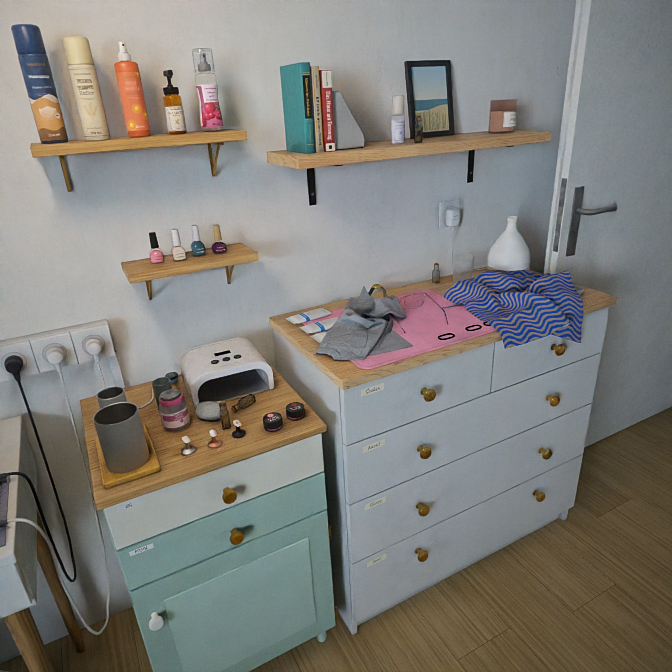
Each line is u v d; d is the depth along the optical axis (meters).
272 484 1.149
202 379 1.207
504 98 1.621
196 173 1.266
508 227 1.618
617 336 2.041
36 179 1.115
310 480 1.198
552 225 1.687
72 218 1.173
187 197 1.275
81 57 0.993
